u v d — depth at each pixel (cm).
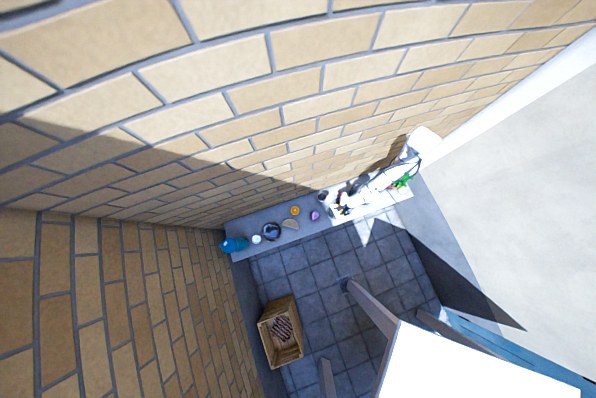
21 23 13.1
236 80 28.0
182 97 27.3
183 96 27.2
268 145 49.9
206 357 75.9
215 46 22.2
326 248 180.0
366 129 61.9
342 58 31.0
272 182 80.0
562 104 53.3
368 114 52.2
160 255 72.7
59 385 30.7
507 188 81.6
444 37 32.4
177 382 57.6
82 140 26.8
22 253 32.5
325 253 178.6
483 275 110.2
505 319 101.8
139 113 27.0
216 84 27.4
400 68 37.6
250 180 68.6
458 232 120.5
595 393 64.4
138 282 58.7
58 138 24.6
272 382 127.3
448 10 26.8
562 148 57.4
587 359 64.3
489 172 87.8
